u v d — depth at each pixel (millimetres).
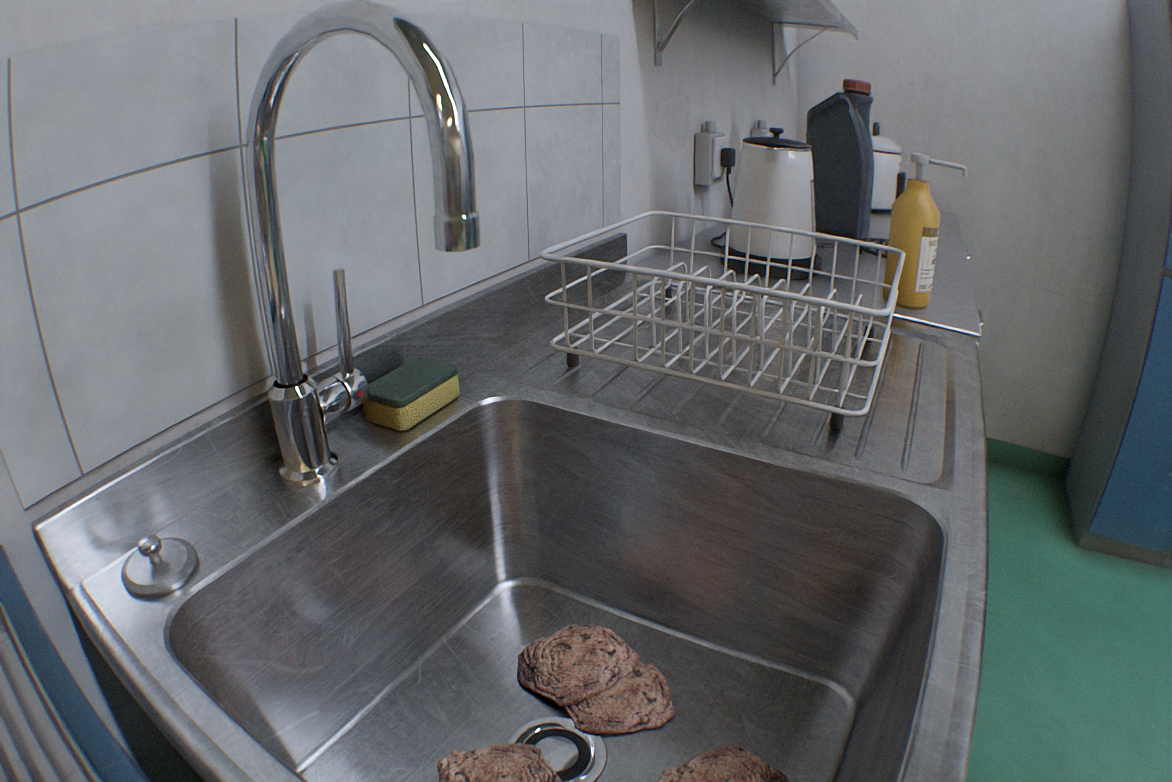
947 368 716
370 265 609
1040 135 1545
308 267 544
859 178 1249
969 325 841
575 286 931
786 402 640
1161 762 773
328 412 520
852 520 512
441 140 319
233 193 455
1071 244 1619
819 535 533
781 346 575
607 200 984
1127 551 1443
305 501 490
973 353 741
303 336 557
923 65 1683
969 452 529
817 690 563
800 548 547
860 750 410
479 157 708
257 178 416
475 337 759
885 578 507
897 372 707
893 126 1834
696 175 1269
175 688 307
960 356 735
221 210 450
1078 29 1290
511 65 711
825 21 1438
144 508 426
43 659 237
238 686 425
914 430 583
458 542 652
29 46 259
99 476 399
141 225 390
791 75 1868
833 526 523
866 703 498
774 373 707
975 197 1769
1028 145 1586
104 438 397
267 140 407
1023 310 1808
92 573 385
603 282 997
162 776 462
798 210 984
